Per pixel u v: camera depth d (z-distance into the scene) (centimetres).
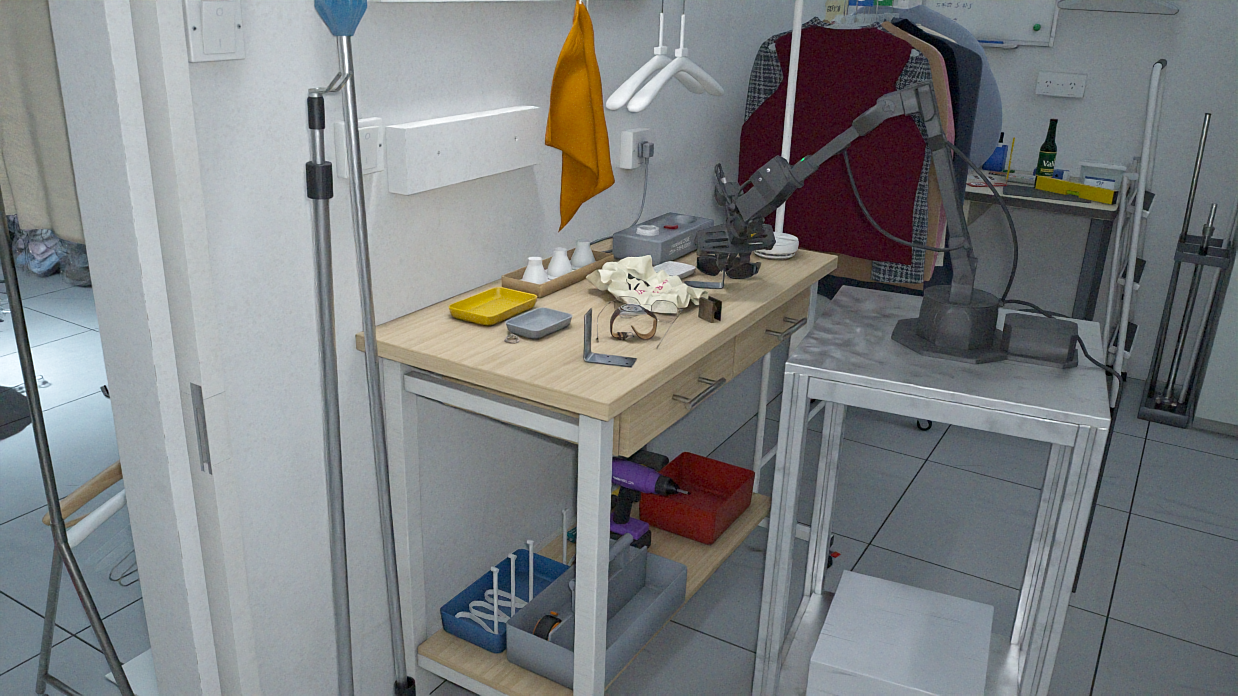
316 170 127.4
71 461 297.0
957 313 162.9
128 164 124.3
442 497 196.9
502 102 187.2
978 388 150.9
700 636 228.5
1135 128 364.8
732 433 330.2
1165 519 285.8
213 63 131.8
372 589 183.9
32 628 222.4
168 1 118.7
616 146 226.8
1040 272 396.8
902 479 304.1
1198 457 324.9
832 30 245.3
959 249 161.8
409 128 160.5
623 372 153.6
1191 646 230.1
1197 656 226.7
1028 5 370.4
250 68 137.1
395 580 167.5
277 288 149.5
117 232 129.3
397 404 169.8
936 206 253.6
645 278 194.1
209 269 131.9
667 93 242.5
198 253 129.9
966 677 179.5
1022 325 162.9
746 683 213.6
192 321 131.7
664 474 240.7
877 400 154.5
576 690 167.2
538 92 196.5
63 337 393.5
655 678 214.2
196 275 130.3
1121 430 343.1
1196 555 267.8
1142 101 361.1
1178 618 240.4
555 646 176.2
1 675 207.4
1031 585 200.7
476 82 179.5
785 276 206.1
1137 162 362.2
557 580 195.4
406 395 169.9
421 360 159.4
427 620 201.2
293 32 142.1
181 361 135.6
